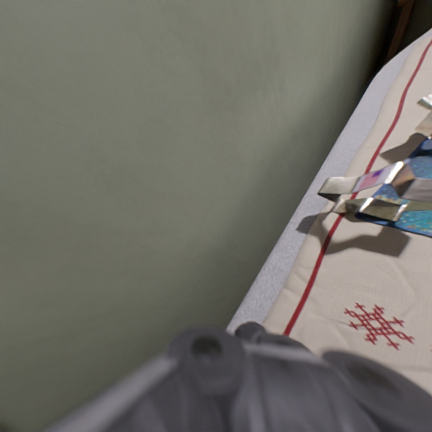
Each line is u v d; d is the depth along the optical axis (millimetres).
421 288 105
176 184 134
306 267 149
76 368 125
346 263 135
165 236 145
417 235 122
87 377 136
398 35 485
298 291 141
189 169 138
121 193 105
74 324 112
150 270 146
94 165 90
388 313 106
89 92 79
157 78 97
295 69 205
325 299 128
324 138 419
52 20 64
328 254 146
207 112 132
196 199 157
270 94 185
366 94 256
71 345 116
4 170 68
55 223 86
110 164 95
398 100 210
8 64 60
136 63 88
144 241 130
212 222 189
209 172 157
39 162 75
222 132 151
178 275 177
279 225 394
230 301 327
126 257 124
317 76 259
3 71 60
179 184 136
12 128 66
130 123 95
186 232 163
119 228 112
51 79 69
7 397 98
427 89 196
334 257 142
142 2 81
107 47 78
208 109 131
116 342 146
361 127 218
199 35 106
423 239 119
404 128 181
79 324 115
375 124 207
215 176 165
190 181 144
